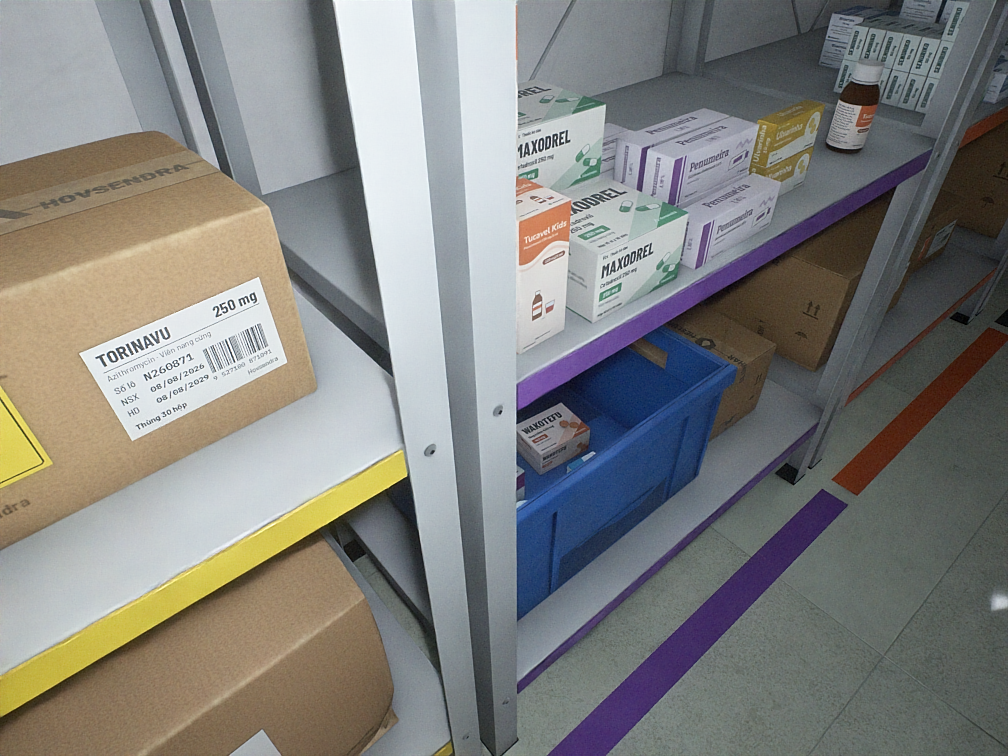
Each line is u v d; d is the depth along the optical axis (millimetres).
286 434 418
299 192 700
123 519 367
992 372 1422
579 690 903
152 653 515
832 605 999
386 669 635
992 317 1581
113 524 365
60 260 314
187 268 345
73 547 353
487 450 470
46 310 309
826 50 1041
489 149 334
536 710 883
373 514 940
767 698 893
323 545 593
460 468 506
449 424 426
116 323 333
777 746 846
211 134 631
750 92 952
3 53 518
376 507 950
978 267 1453
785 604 1001
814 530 1105
